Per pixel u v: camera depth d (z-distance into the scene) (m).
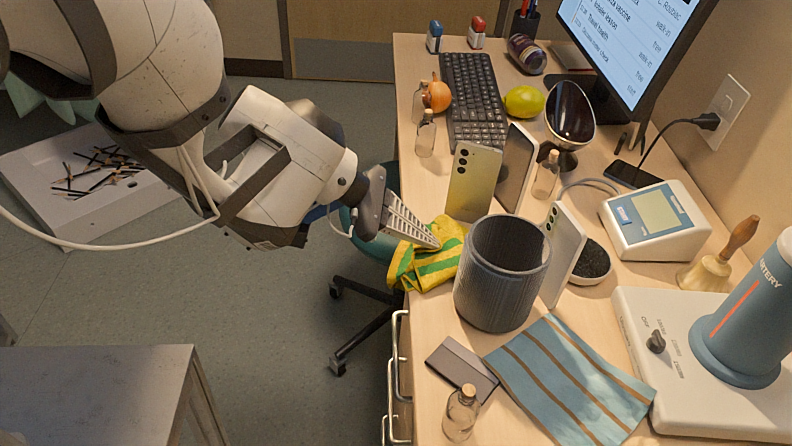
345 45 2.566
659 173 1.079
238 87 2.596
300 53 2.587
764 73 0.898
